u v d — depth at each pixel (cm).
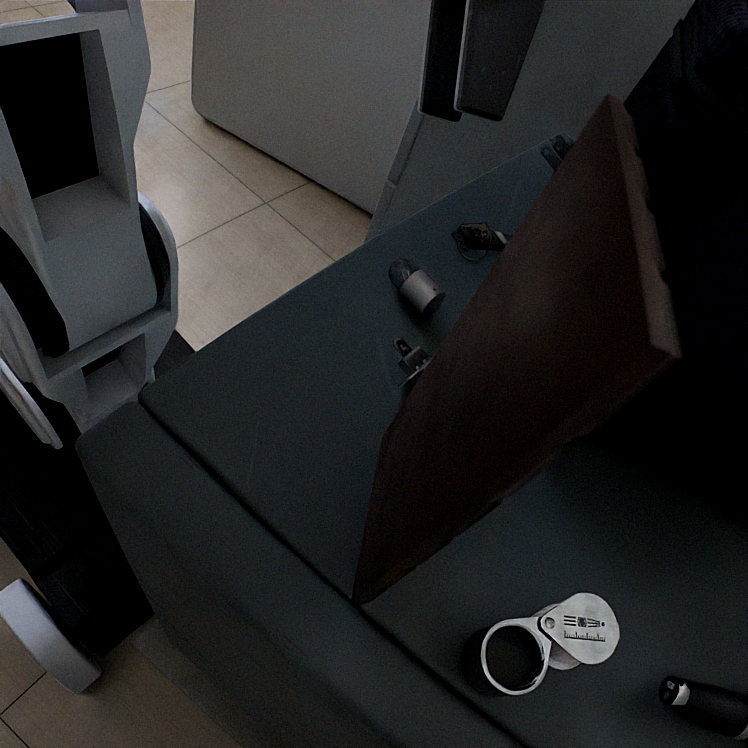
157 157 146.1
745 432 23.1
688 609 24.9
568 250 10.3
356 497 21.6
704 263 17.9
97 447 18.6
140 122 150.3
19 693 79.3
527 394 10.2
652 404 23.5
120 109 40.0
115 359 75.6
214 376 21.8
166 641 59.4
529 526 23.9
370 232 79.6
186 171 147.5
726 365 20.7
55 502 81.1
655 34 44.8
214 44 139.6
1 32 30.7
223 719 57.7
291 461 21.3
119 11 35.8
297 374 23.3
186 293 128.5
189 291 129.1
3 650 81.2
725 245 17.2
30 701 79.4
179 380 21.1
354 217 162.8
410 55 124.6
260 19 130.0
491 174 36.2
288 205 155.4
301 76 138.4
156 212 54.4
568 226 10.7
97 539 77.5
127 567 79.2
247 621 18.1
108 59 37.0
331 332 25.0
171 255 56.5
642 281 7.5
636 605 23.9
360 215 164.2
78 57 38.4
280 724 39.6
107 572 75.9
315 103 143.1
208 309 128.8
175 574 21.4
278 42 133.2
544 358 9.9
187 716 87.6
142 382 73.6
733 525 28.7
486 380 12.6
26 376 52.9
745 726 20.9
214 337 125.8
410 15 117.6
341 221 159.9
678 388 22.4
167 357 100.8
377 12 119.5
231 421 21.1
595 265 9.0
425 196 70.1
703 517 28.1
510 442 10.2
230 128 158.9
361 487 21.9
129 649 89.1
